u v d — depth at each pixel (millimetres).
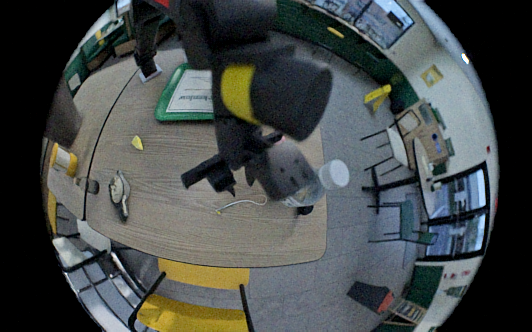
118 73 263
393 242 1400
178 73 334
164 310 202
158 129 288
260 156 119
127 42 702
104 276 259
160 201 253
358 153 1531
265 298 857
